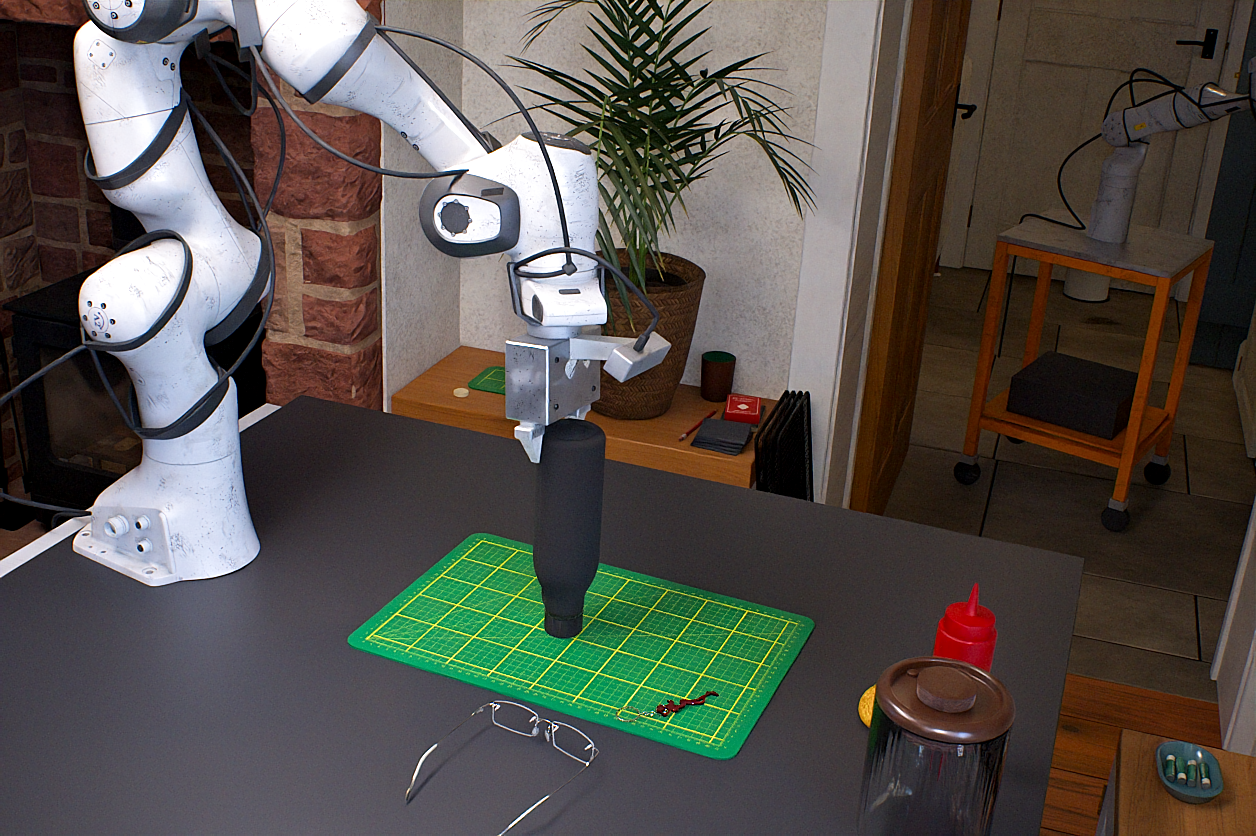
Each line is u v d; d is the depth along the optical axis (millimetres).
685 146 2375
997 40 5429
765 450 2505
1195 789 1633
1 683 1411
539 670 1488
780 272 2691
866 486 3170
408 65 1458
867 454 3141
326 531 1752
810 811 1300
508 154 1378
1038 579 1737
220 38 2370
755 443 2505
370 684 1451
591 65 2664
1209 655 3071
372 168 1333
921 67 2803
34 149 3307
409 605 1595
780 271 2690
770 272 2697
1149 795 1632
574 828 1260
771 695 1468
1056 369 3784
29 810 1236
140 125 1453
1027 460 4006
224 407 1587
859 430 3127
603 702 1440
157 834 1219
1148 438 3675
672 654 1531
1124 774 1667
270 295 1500
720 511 1864
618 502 1873
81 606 1556
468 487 1889
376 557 1699
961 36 3452
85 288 1457
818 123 2546
